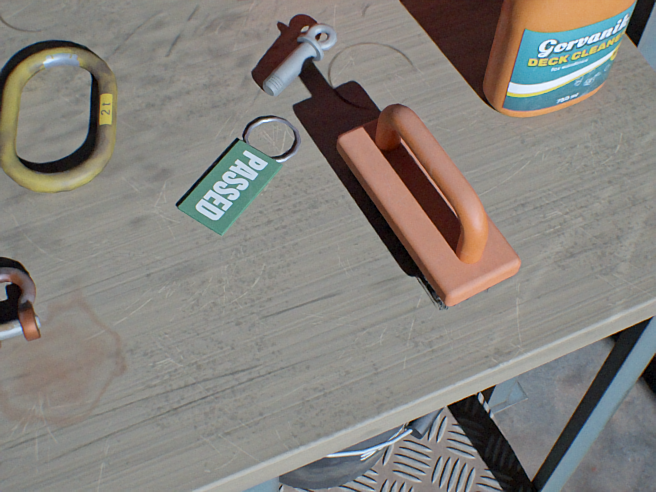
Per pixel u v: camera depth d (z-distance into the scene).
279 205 0.781
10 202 0.773
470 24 0.887
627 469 1.590
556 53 0.770
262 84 0.842
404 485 1.356
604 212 0.791
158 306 0.733
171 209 0.775
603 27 0.766
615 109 0.845
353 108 0.833
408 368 0.716
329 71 0.851
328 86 0.844
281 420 0.692
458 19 0.889
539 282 0.756
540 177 0.805
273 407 0.697
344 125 0.823
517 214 0.786
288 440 0.685
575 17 0.745
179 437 0.683
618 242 0.777
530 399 1.646
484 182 0.801
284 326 0.729
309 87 0.842
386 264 0.759
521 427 1.620
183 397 0.698
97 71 0.826
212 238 0.764
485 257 0.718
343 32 0.875
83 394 0.695
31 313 0.700
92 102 0.825
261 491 0.752
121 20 0.872
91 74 0.840
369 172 0.751
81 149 0.801
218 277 0.747
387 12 0.890
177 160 0.799
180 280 0.744
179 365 0.710
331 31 0.850
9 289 0.734
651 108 0.847
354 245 0.766
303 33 0.873
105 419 0.687
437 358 0.721
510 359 0.723
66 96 0.827
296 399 0.700
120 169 0.792
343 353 0.720
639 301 0.751
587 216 0.788
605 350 1.697
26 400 0.691
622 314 0.746
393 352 0.722
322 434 0.688
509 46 0.774
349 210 0.782
